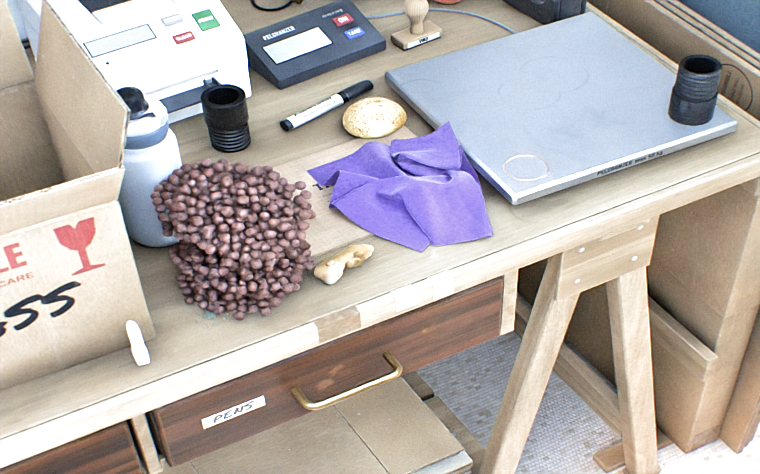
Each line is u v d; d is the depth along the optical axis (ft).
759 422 7.242
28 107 4.472
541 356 5.747
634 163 4.999
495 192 4.996
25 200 3.509
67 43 4.046
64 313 4.189
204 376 4.390
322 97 5.477
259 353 4.446
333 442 6.398
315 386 4.756
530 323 5.657
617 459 7.329
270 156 5.196
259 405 4.670
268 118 5.380
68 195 3.639
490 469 6.353
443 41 5.757
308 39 5.595
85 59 3.934
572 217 4.878
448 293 4.729
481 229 4.806
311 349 4.597
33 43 5.560
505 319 5.127
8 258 3.907
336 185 4.929
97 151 3.990
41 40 4.257
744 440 7.223
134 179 4.494
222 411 4.590
